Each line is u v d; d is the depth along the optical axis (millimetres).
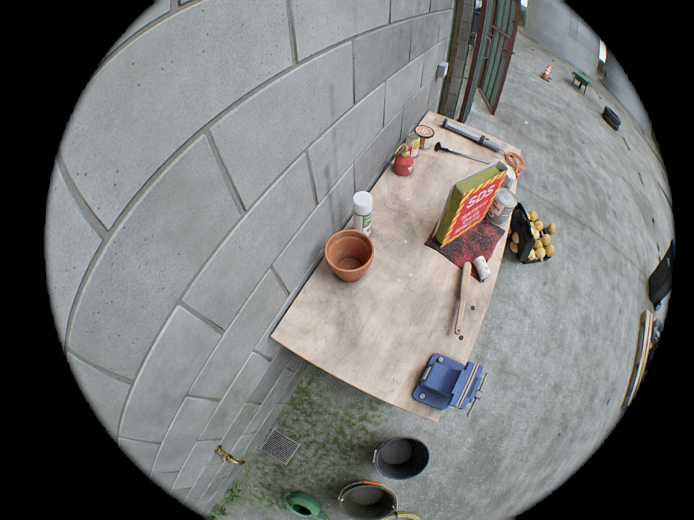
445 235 1004
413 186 1224
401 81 986
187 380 524
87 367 204
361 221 986
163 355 425
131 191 270
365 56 660
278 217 672
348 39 555
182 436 530
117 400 279
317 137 674
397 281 990
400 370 826
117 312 292
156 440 401
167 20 165
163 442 435
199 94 306
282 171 608
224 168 439
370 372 824
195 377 555
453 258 1037
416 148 1273
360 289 974
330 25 463
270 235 672
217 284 545
